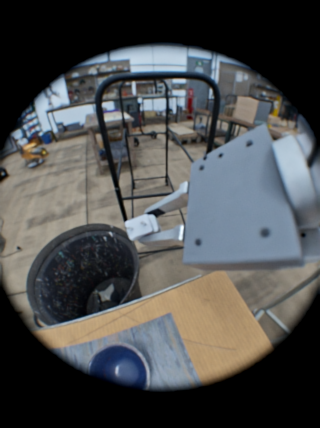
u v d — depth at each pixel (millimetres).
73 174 2529
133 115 3270
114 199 1997
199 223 138
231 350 230
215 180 144
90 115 2508
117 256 1002
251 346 229
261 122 1924
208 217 133
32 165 2815
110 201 1969
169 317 275
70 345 235
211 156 163
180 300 297
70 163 2863
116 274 1200
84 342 241
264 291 1124
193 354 231
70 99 3519
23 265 1302
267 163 109
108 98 3747
